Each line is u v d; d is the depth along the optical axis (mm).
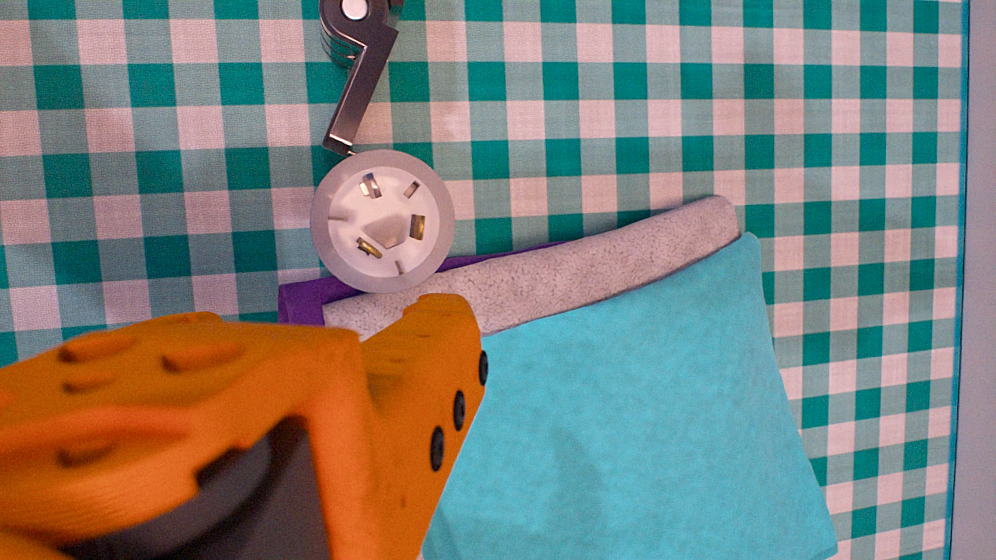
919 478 307
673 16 256
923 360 301
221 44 220
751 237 258
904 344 297
